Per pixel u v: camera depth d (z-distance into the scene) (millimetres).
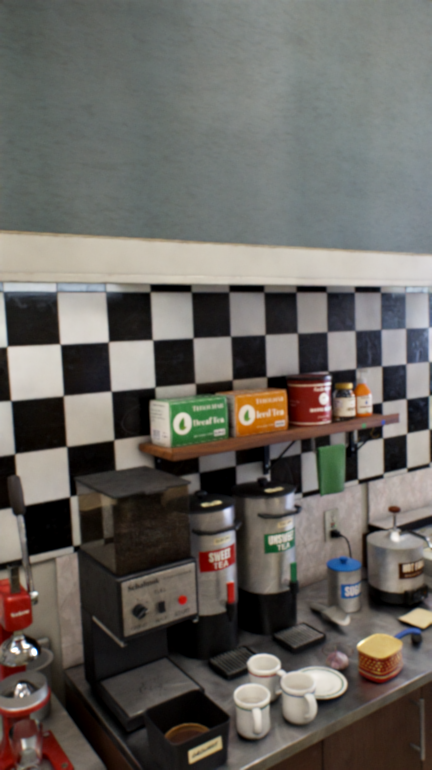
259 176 1676
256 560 1855
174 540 1501
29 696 1315
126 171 1460
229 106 1610
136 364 1804
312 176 1780
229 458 2009
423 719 1638
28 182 1335
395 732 1645
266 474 2083
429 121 2049
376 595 2069
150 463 1849
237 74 1618
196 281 1577
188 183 1555
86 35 1388
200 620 1737
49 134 1354
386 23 1912
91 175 1413
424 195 2056
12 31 1299
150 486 1469
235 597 1792
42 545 1678
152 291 1820
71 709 1696
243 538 1871
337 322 2243
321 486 1968
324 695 1529
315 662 1714
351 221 1877
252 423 1878
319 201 1801
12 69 1303
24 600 1323
